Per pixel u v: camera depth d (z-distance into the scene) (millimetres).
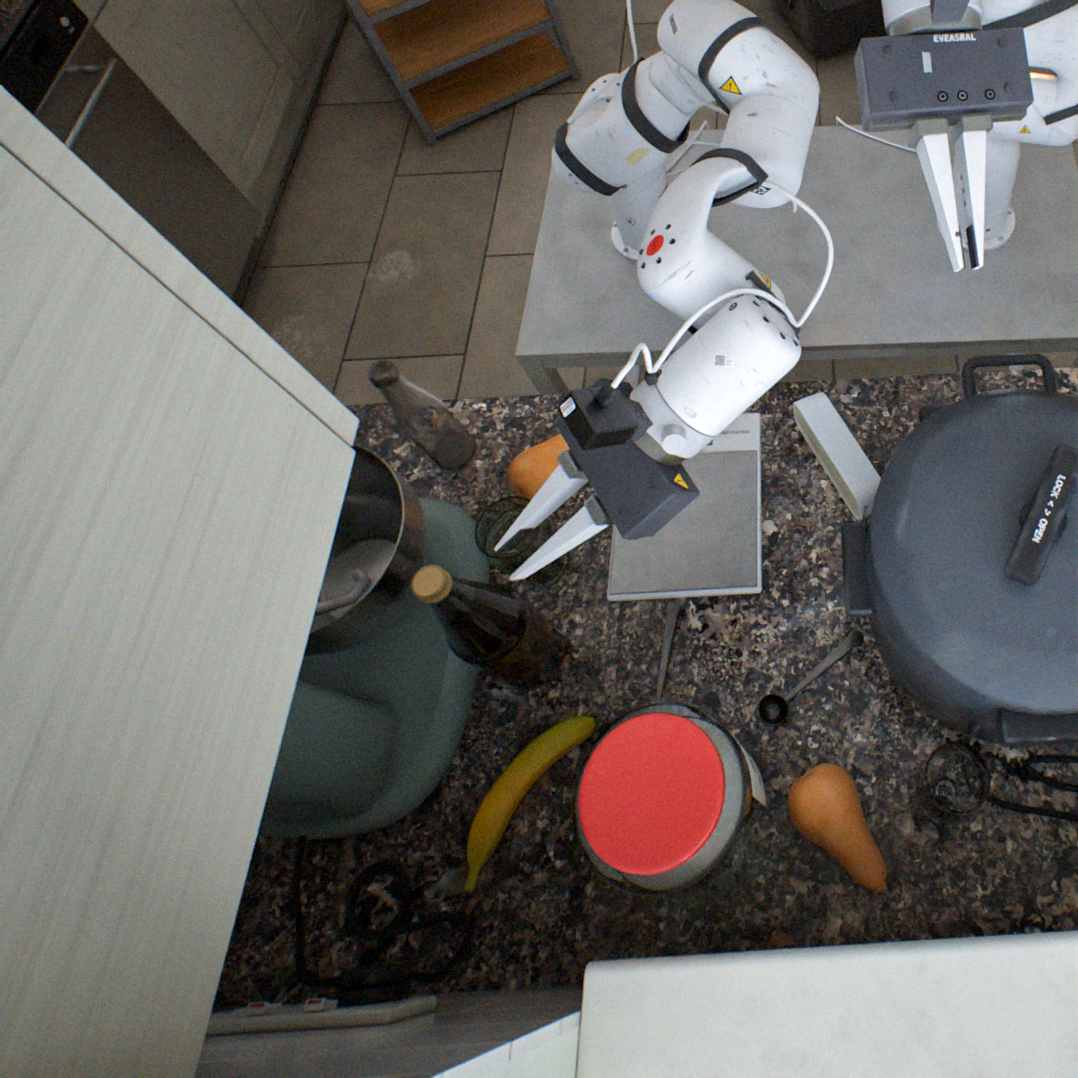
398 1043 524
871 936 846
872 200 1515
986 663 741
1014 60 685
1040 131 1226
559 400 1156
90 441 345
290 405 473
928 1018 622
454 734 922
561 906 862
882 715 949
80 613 336
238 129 2308
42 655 319
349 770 839
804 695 961
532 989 813
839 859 851
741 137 863
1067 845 883
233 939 852
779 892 866
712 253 754
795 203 865
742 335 712
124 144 1899
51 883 318
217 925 399
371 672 946
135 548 364
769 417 1138
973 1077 604
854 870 848
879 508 826
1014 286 1416
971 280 1424
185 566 391
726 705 957
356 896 865
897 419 1134
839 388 1159
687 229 749
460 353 2249
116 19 1914
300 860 844
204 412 408
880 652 951
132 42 1955
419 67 2438
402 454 1119
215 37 2238
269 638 446
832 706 955
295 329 2294
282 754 744
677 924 853
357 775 851
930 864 876
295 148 2633
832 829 845
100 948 337
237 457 429
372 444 1126
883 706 954
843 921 853
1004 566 773
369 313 2317
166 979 368
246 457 435
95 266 351
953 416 862
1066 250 1453
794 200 818
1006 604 757
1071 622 748
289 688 459
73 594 333
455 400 1158
